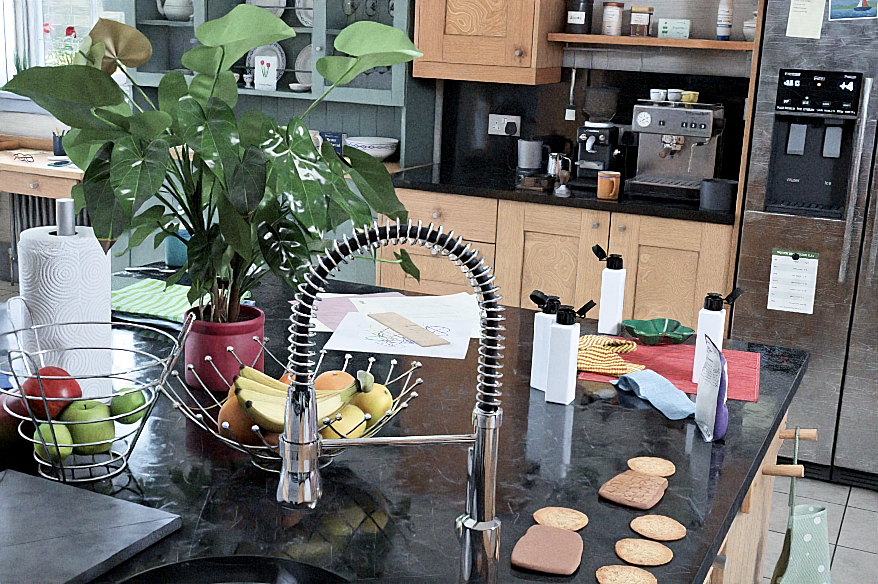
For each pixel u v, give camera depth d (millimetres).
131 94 5377
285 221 1788
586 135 4478
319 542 1381
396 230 1112
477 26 4549
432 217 4485
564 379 1907
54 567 1259
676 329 2335
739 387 2050
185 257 2804
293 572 1337
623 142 4682
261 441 1576
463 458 1664
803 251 3809
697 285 4093
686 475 1638
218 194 1767
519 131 4888
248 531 1402
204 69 1604
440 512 1479
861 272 3746
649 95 4629
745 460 1706
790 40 3694
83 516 1386
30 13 6193
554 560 1341
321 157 1694
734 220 3980
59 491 1453
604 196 4195
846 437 3874
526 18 4450
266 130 1672
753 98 3870
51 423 1452
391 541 1391
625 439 1770
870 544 3532
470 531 1200
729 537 1832
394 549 1371
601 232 4205
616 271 2336
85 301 1716
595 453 1706
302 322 1115
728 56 4488
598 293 4257
